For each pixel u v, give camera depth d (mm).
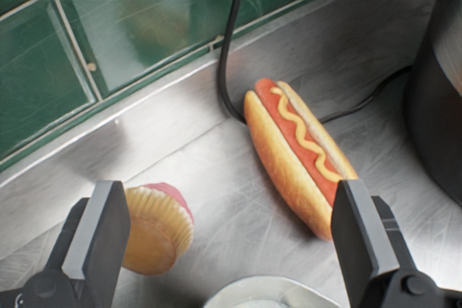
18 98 231
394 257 86
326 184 267
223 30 305
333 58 407
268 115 308
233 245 299
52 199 294
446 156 283
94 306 92
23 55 214
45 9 203
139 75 285
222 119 364
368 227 95
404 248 93
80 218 105
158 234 245
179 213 260
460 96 246
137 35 258
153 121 307
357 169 328
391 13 422
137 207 249
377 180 321
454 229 288
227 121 368
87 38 235
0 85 216
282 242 297
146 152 329
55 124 266
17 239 298
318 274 281
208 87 319
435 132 288
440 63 262
